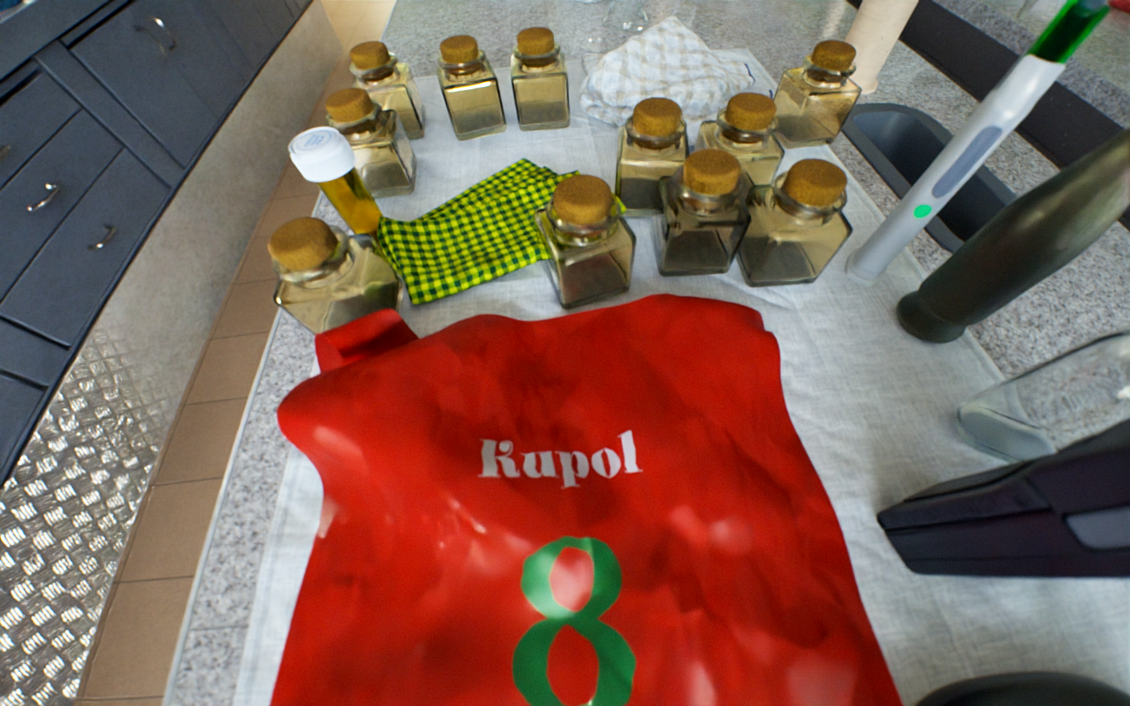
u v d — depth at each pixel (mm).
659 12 566
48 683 806
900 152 426
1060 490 116
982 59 603
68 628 867
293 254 209
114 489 1026
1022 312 271
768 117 265
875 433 229
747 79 425
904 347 258
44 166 929
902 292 282
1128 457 98
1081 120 491
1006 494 133
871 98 426
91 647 904
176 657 183
